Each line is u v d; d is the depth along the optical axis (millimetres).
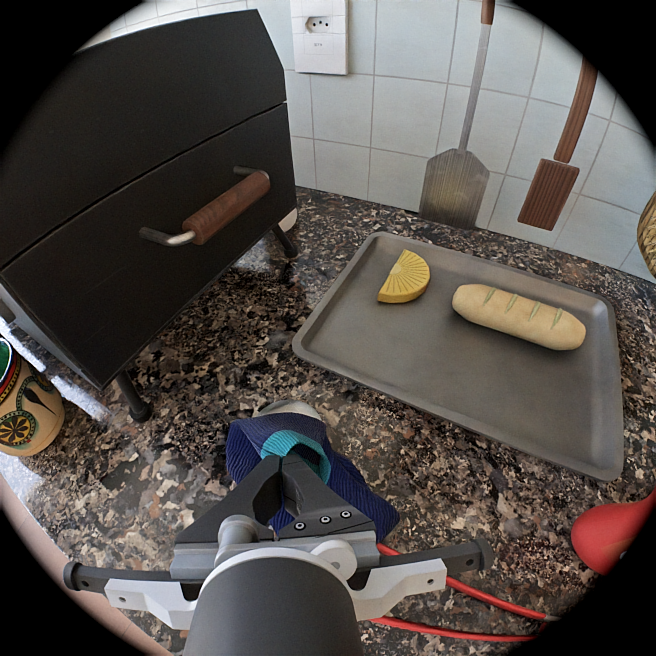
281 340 356
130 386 280
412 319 365
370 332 354
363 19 359
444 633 170
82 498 248
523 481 250
